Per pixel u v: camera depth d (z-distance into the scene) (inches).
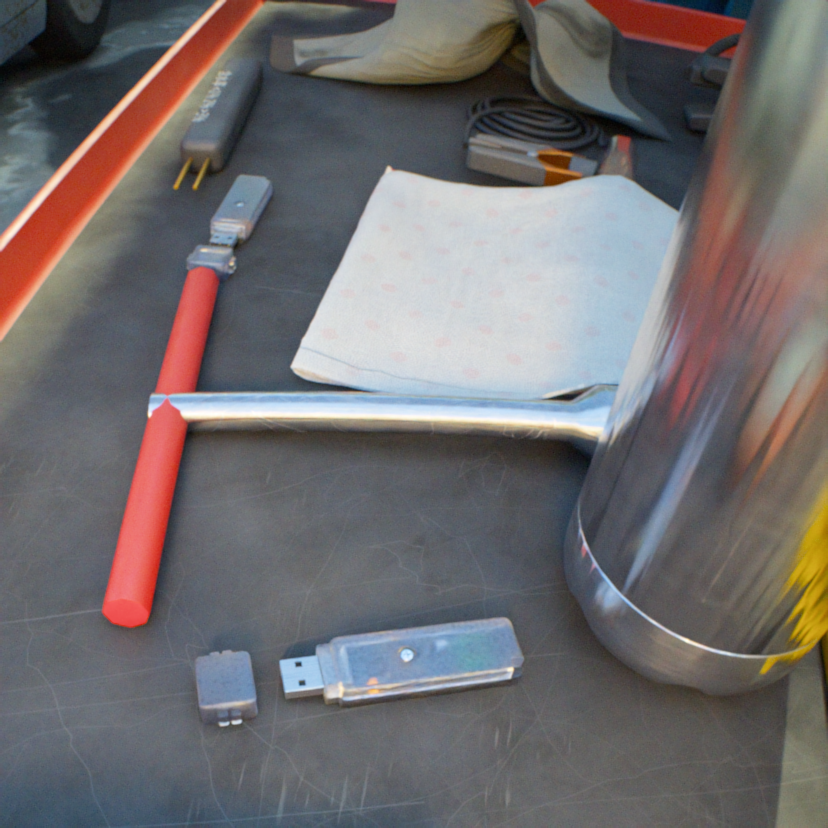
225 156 13.17
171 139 14.11
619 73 16.38
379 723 7.73
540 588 8.63
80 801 7.22
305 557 8.71
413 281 11.26
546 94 14.79
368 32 16.69
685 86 17.29
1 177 79.23
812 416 4.90
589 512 7.38
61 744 7.50
